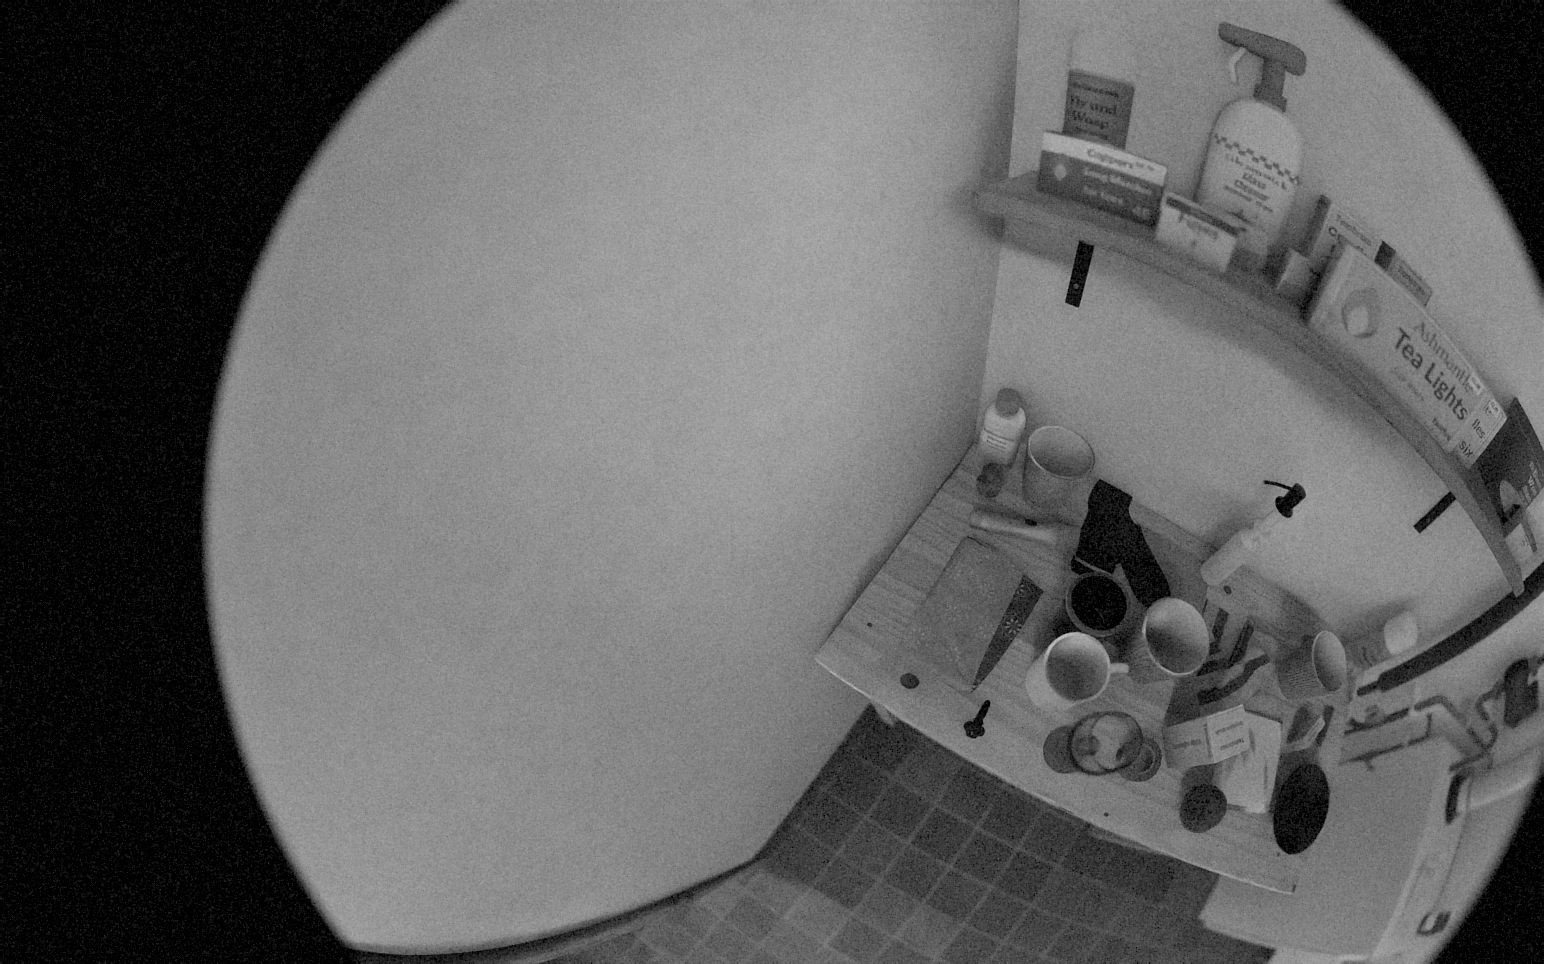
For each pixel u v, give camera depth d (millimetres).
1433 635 321
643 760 339
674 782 412
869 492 518
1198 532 633
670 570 280
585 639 229
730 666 418
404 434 88
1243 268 246
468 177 59
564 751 236
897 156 245
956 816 1151
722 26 88
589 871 304
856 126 198
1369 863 328
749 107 138
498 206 79
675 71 95
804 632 550
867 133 209
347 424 59
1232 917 678
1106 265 420
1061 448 641
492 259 91
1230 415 454
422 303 73
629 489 218
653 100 100
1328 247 186
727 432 269
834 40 134
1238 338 374
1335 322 189
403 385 80
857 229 264
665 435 224
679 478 250
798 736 768
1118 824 424
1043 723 506
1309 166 162
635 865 398
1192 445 530
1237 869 349
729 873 823
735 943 898
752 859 996
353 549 74
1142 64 191
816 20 115
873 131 211
